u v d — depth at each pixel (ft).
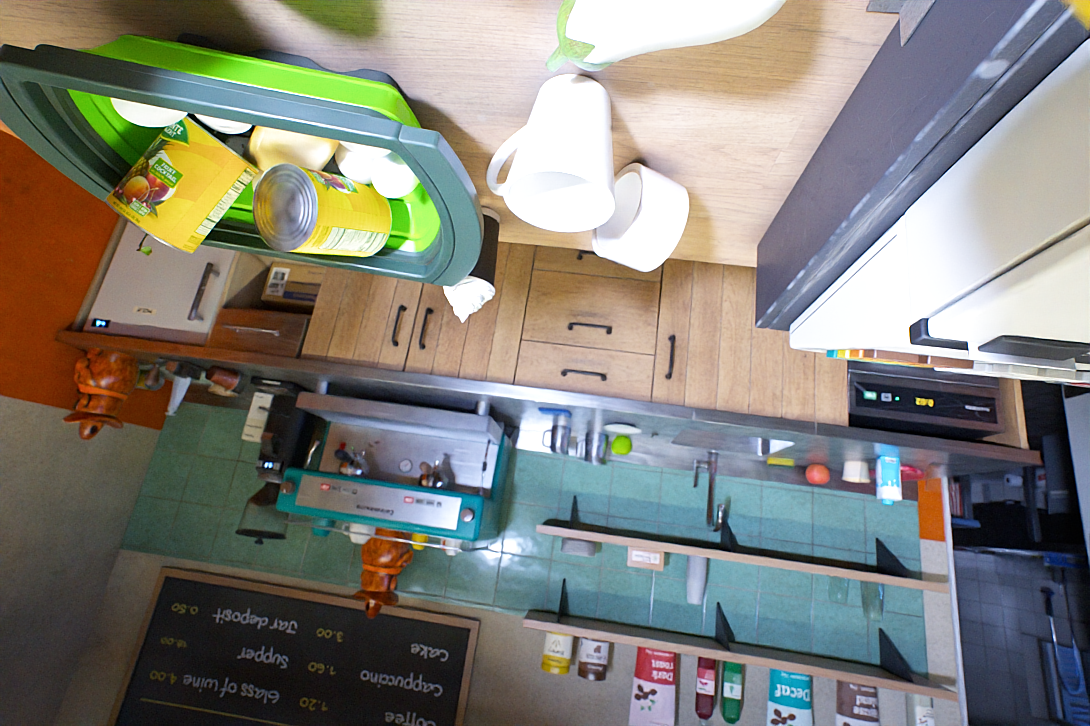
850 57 1.267
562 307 6.072
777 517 7.088
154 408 7.826
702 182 1.791
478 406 6.134
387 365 6.001
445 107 1.625
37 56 1.171
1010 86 0.891
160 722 6.807
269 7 1.367
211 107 1.192
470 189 1.396
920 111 1.022
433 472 6.165
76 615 7.029
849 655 6.572
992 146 0.961
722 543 6.914
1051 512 14.226
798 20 1.198
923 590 6.758
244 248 1.907
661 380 5.757
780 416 5.566
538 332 6.002
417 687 6.732
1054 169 0.821
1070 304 0.883
